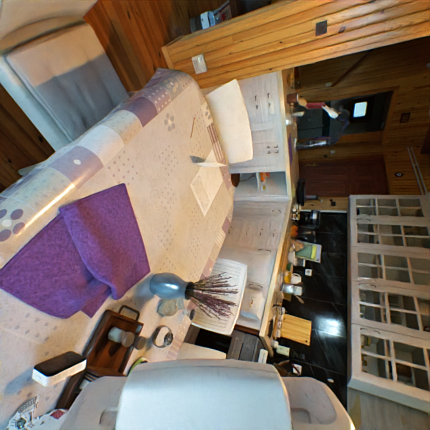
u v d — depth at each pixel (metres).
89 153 0.593
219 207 1.327
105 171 0.638
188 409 0.082
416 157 3.575
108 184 0.653
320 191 3.767
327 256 2.884
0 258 0.438
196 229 1.108
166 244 0.907
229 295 1.401
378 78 3.342
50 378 0.480
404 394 1.640
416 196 2.698
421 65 3.223
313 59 1.618
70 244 0.562
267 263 2.408
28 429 0.436
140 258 0.778
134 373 0.092
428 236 2.339
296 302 2.615
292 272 2.879
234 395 0.084
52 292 0.531
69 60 0.777
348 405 1.920
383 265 2.277
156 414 0.081
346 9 1.393
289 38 1.583
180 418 0.081
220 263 1.488
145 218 0.794
